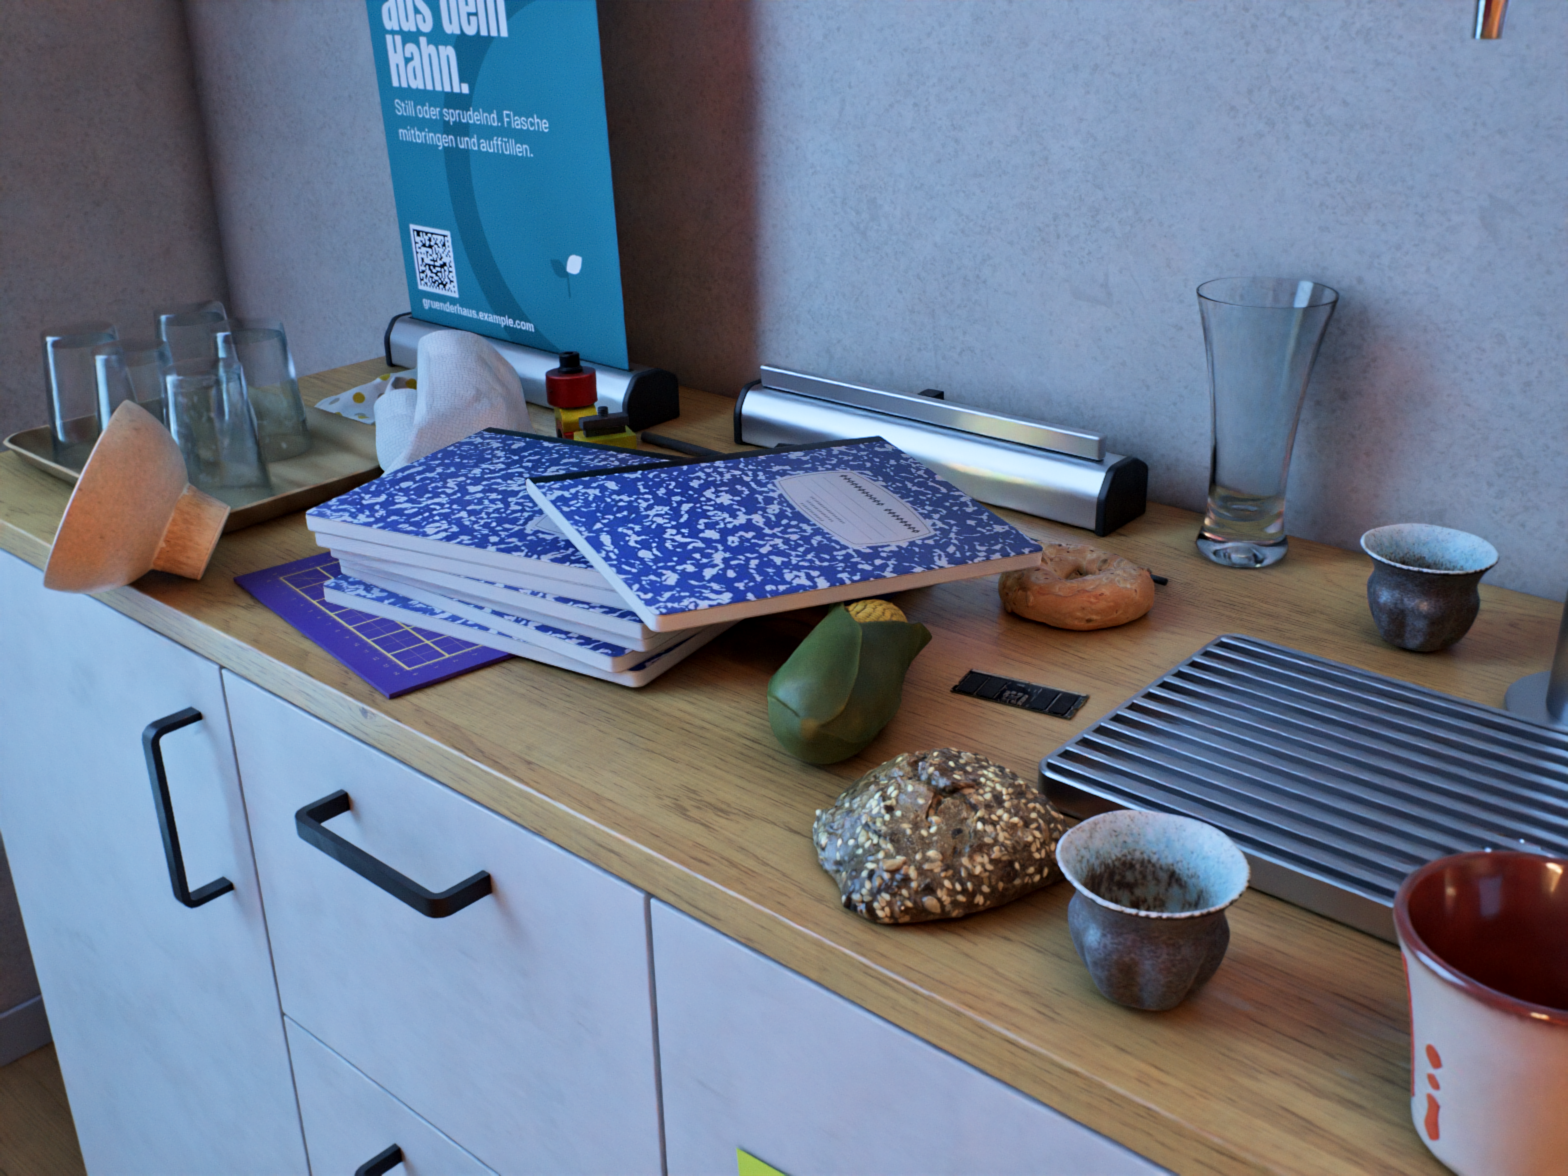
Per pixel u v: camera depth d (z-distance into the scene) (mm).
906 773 722
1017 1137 627
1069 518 1091
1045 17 1082
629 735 835
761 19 1247
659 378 1314
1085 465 1082
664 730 840
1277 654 860
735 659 916
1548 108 891
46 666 1177
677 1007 758
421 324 1475
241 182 1828
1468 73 914
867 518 938
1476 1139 522
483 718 856
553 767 806
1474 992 491
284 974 1059
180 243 1862
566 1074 849
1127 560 981
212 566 1060
